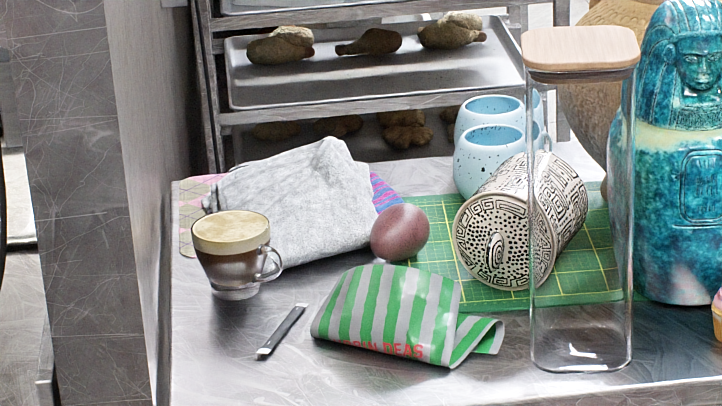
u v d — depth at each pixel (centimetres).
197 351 162.4
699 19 155.0
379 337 158.7
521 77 288.9
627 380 152.5
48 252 139.9
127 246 140.4
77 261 140.5
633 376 153.1
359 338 159.7
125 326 143.4
